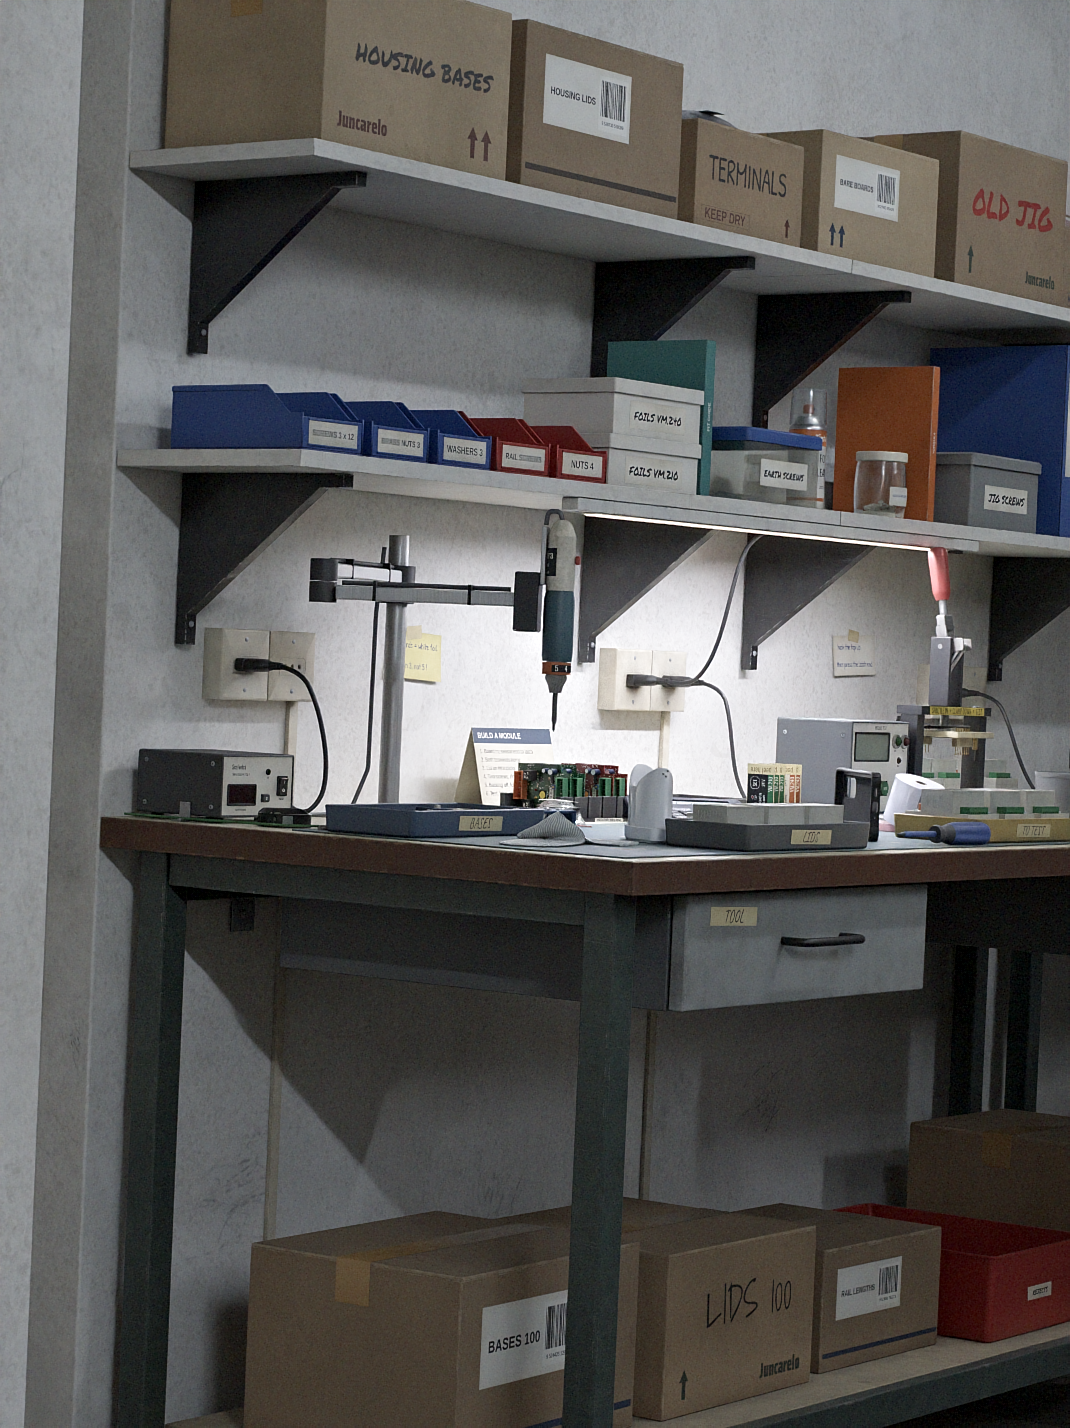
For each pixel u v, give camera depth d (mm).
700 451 4533
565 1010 4736
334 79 3863
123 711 4017
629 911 3627
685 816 4279
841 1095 5318
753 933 3777
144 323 4017
